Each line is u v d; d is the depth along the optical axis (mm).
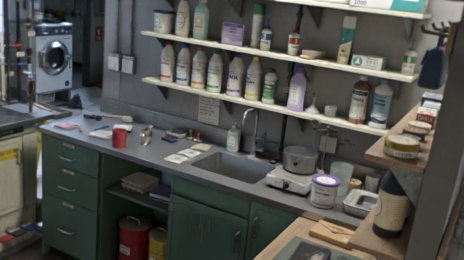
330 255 2029
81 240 3172
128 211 3297
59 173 3138
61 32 6585
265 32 2745
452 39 1222
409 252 1376
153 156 2838
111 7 3377
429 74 1453
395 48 2561
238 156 2986
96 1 7806
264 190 2538
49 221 3282
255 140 2967
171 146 3033
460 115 1241
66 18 9577
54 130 3093
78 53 9617
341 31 2674
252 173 2952
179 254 2805
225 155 3016
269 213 2469
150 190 3092
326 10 2689
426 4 2349
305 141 2907
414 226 1354
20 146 3249
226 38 2861
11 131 3180
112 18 3393
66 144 3052
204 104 3179
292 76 2793
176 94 3273
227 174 3038
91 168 2994
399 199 1472
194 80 3025
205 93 2958
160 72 3297
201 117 3211
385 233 1508
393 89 2608
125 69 3371
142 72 3368
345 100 2743
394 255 1416
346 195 2586
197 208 2676
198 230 2704
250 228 2541
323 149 2827
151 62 3314
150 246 3055
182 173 2671
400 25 2526
